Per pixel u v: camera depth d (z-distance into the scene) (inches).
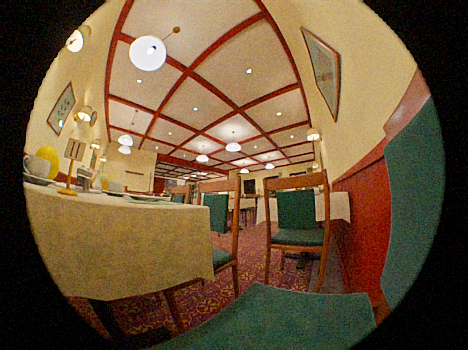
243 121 126.51
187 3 16.60
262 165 307.32
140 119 102.08
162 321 9.30
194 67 56.71
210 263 10.73
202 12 23.51
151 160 189.68
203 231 11.22
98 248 3.49
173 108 97.21
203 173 383.91
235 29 33.81
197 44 42.80
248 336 3.29
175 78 65.14
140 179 168.34
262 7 19.88
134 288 4.25
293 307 5.70
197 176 439.41
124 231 5.55
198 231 10.72
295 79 66.81
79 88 16.68
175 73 60.85
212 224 26.76
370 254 8.72
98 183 15.03
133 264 5.15
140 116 97.39
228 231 97.61
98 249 3.46
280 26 26.20
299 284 23.25
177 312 8.38
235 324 4.66
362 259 10.97
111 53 23.83
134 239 5.97
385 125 5.07
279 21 22.20
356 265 12.68
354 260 14.62
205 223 11.69
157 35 29.90
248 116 116.09
